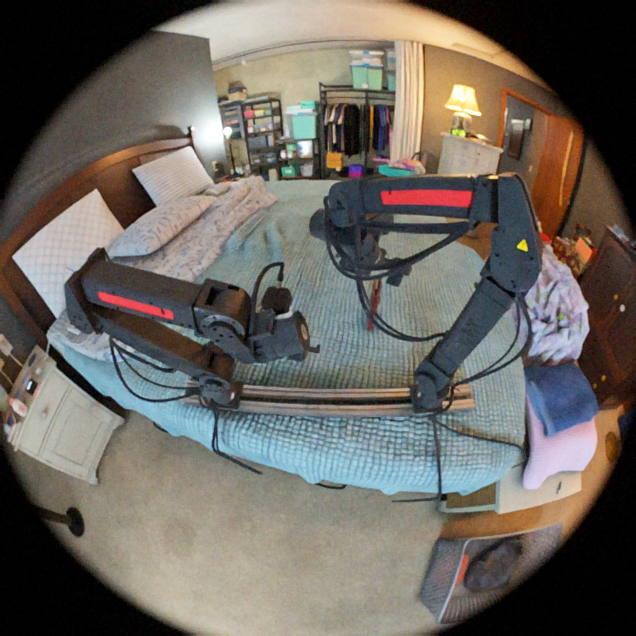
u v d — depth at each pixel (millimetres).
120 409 1144
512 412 433
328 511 817
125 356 610
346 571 618
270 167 3669
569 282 525
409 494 830
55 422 619
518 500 388
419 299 715
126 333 304
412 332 628
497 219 180
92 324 266
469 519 685
